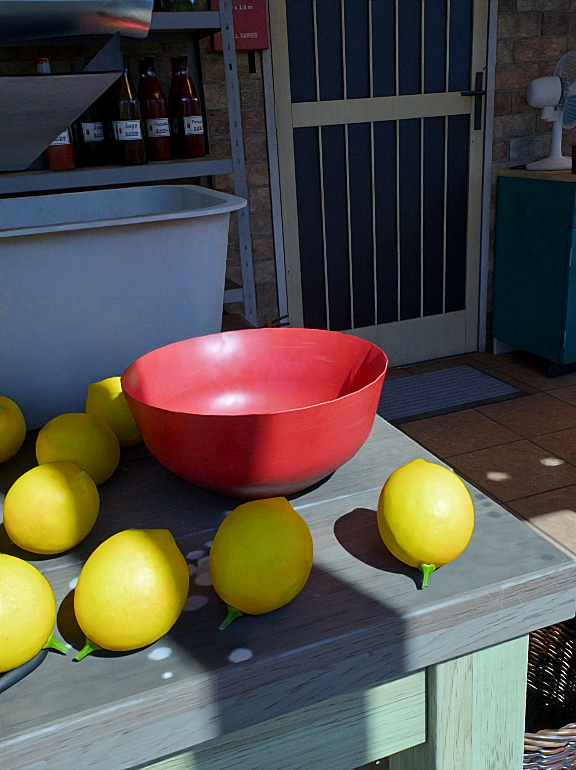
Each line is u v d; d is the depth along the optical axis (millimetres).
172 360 632
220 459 497
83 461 559
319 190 2750
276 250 2742
